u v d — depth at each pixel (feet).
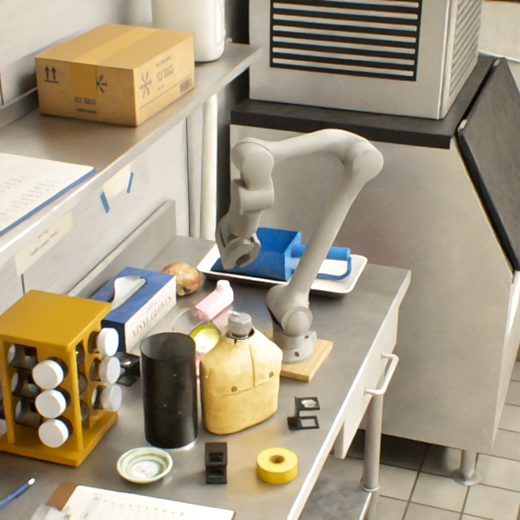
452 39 9.368
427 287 10.009
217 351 6.617
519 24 11.355
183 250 9.112
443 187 9.532
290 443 6.705
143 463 6.473
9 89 6.649
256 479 6.390
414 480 11.008
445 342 10.203
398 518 10.491
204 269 8.686
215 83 7.398
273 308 7.385
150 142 6.503
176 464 6.512
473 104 10.356
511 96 11.093
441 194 9.566
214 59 7.819
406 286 8.722
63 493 6.254
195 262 8.913
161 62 6.743
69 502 6.174
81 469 6.467
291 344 7.426
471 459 10.893
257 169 6.726
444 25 9.250
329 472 11.107
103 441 6.714
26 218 5.372
